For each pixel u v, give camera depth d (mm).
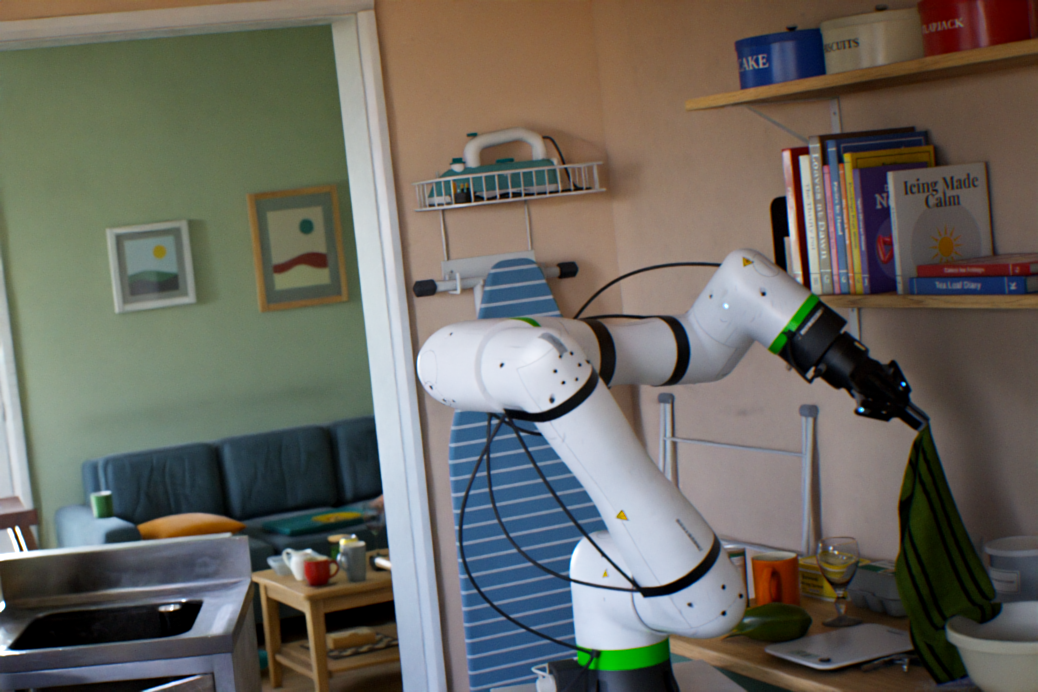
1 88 7601
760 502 3534
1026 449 2801
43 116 7664
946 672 2540
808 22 3170
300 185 8043
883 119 3018
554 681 2624
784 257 3095
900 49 2709
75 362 7773
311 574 6206
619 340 2560
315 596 6125
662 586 2398
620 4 3751
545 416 2315
